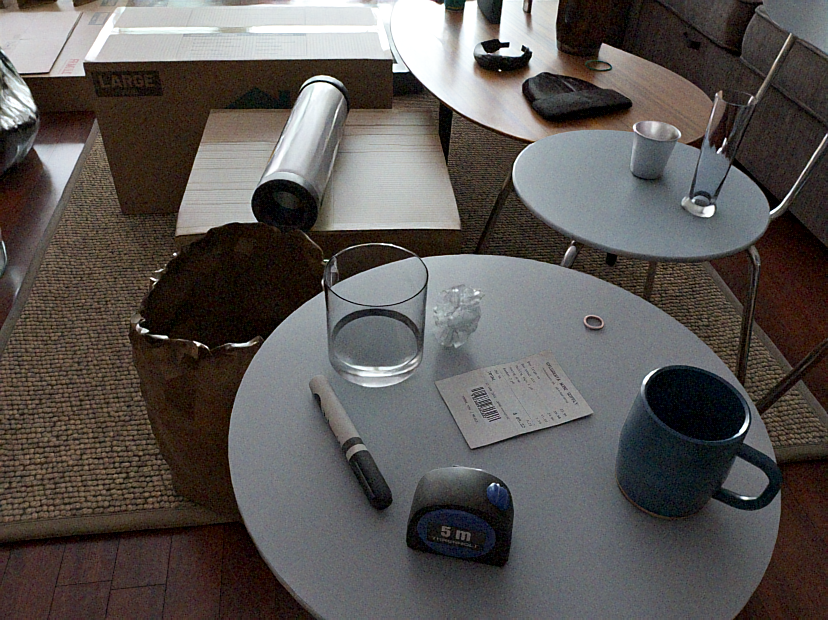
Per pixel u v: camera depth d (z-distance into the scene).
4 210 1.817
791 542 1.154
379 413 0.587
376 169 1.385
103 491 1.155
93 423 1.271
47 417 1.276
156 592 1.043
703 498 0.496
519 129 1.383
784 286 1.706
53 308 1.505
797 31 1.050
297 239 1.118
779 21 1.080
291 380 0.612
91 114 2.270
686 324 1.558
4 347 1.401
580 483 0.541
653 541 0.504
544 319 0.691
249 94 1.637
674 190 1.114
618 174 1.147
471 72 1.603
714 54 2.148
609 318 0.696
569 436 0.577
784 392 1.006
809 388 1.436
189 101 1.628
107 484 1.168
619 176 1.142
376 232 1.226
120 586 1.048
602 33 1.681
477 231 1.811
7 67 1.985
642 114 1.465
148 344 0.917
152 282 1.011
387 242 1.241
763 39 1.864
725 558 0.496
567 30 1.672
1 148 1.817
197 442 0.987
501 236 1.798
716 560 0.494
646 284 1.523
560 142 1.224
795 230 1.907
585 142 1.230
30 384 1.335
